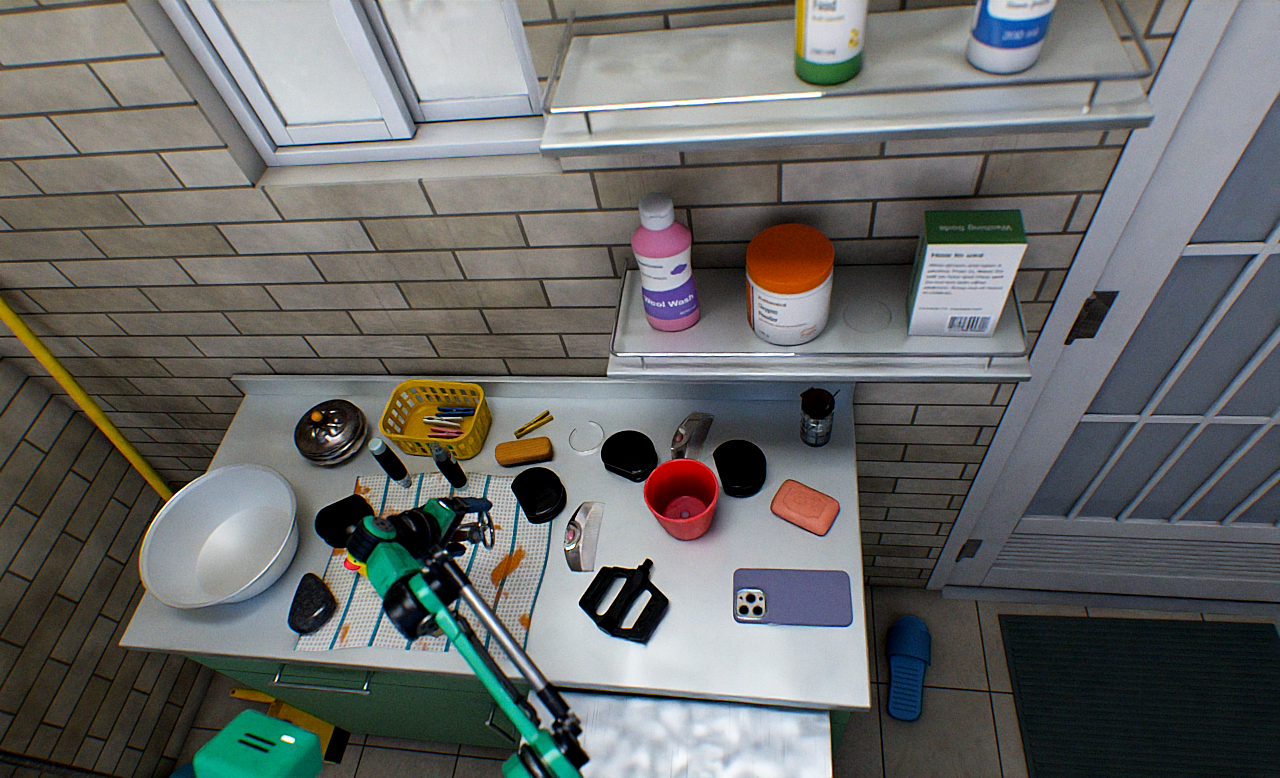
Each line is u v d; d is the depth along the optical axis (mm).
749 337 965
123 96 923
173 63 886
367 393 1401
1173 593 1777
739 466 1164
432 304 1188
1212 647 1721
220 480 1253
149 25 852
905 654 1753
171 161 1002
